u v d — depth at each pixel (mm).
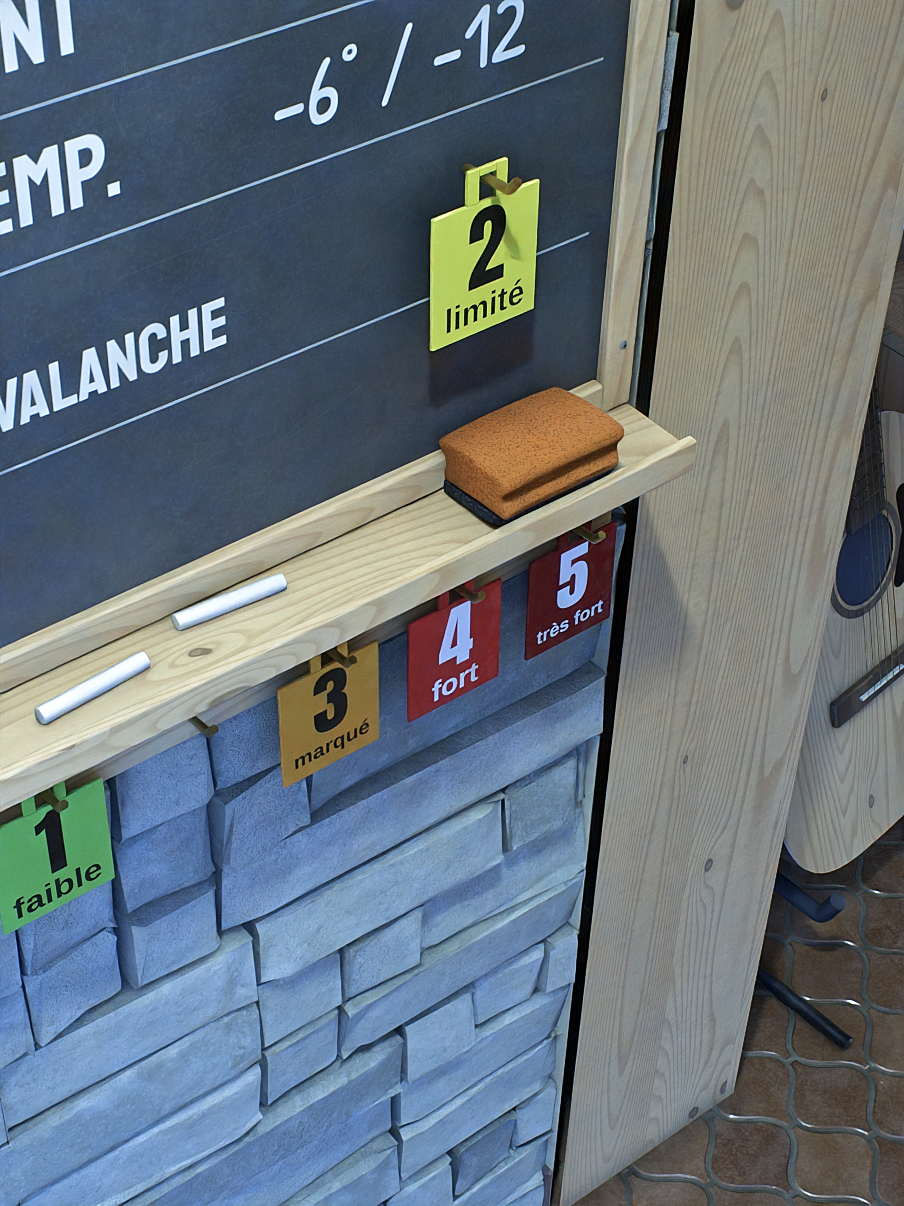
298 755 1341
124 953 1422
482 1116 1869
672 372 1429
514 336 1285
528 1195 2016
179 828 1379
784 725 1811
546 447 1269
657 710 1662
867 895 2390
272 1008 1556
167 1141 1551
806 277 1468
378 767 1476
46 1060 1416
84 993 1405
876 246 1502
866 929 2353
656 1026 1979
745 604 1659
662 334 1399
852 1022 2256
